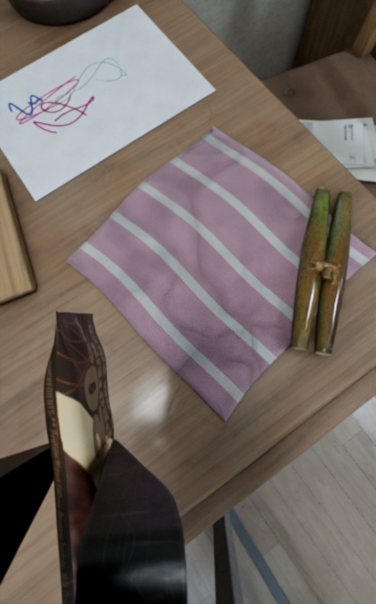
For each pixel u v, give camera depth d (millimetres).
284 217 341
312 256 308
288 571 891
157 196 352
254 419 297
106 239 342
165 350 313
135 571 59
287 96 729
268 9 833
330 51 919
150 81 390
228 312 320
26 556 277
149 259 336
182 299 324
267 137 366
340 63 745
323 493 933
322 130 690
